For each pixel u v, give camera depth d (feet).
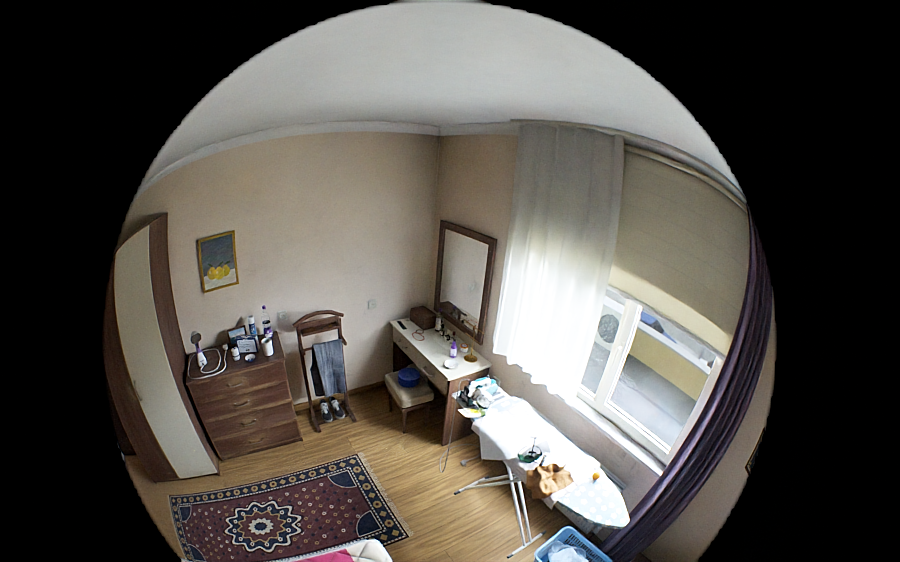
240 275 7.271
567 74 1.976
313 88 2.977
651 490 4.595
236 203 6.315
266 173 6.407
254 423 7.697
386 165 8.095
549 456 5.536
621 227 4.764
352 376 10.766
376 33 1.388
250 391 7.275
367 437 9.468
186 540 4.386
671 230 3.897
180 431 5.785
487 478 8.423
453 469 8.697
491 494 7.988
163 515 4.539
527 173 5.755
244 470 7.519
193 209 5.570
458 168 8.151
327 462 8.431
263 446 8.151
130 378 4.303
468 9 0.863
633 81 1.323
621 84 1.595
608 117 3.126
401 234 9.408
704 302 3.643
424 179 8.906
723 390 3.090
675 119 1.617
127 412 4.313
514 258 6.648
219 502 6.236
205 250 6.288
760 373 2.325
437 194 9.261
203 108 1.648
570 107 3.336
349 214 8.262
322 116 5.460
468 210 8.273
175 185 4.768
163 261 5.106
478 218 8.027
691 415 4.266
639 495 5.240
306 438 9.084
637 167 4.040
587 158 4.866
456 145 7.942
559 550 5.973
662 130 2.393
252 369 7.084
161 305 4.974
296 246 7.857
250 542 5.533
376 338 10.623
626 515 4.201
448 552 6.406
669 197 3.709
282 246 7.630
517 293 6.992
